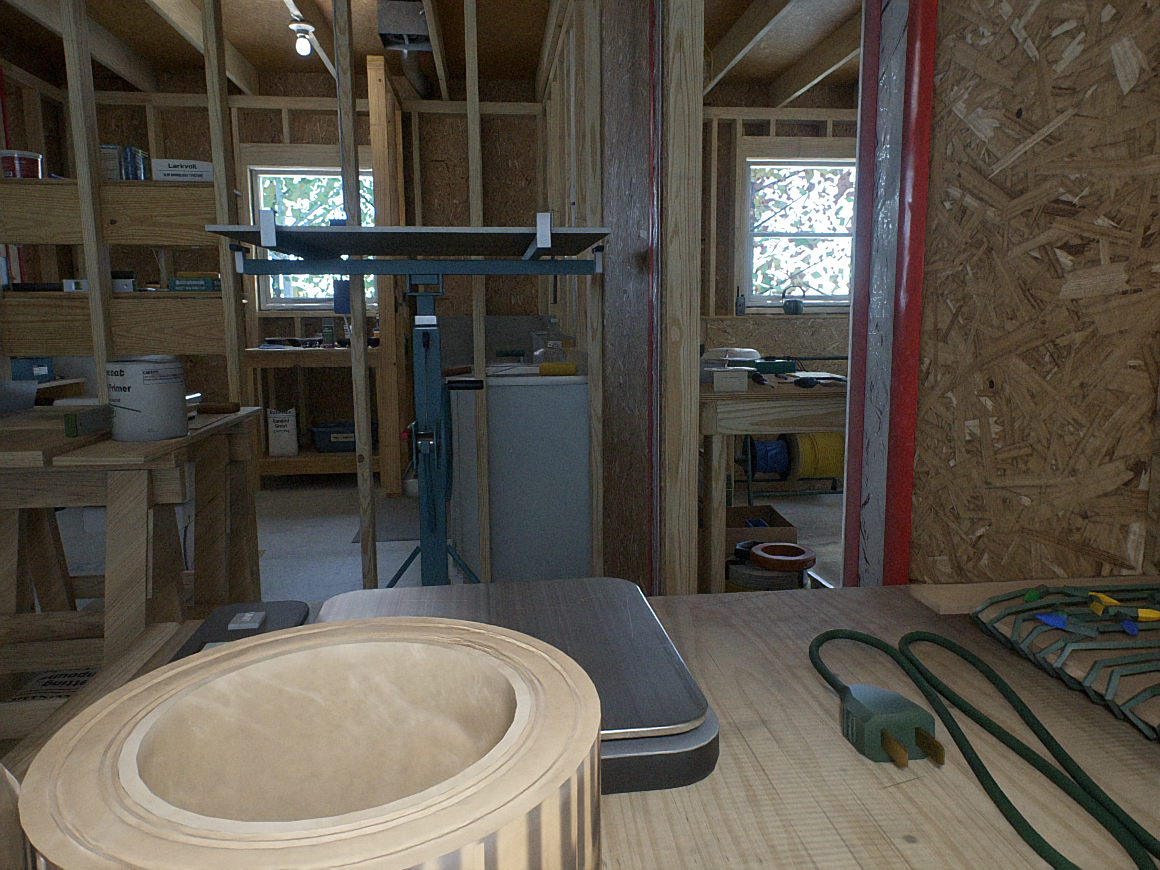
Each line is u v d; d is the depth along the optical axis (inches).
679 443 75.42
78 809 5.66
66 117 201.70
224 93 105.05
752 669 14.29
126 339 107.56
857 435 34.84
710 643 15.42
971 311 26.75
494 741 7.94
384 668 8.46
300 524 165.44
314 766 8.42
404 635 8.60
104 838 5.34
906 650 14.65
